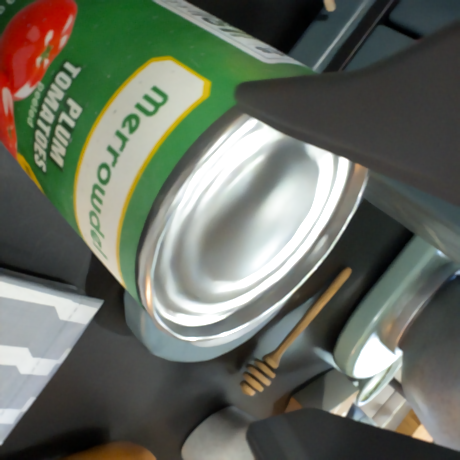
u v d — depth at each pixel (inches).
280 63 4.90
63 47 5.48
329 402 23.58
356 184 6.32
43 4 5.98
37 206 8.94
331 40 10.08
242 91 2.44
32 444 12.74
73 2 5.83
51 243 9.61
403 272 21.01
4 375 9.72
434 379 20.25
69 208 5.49
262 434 3.33
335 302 20.51
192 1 8.63
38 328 9.64
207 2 8.83
